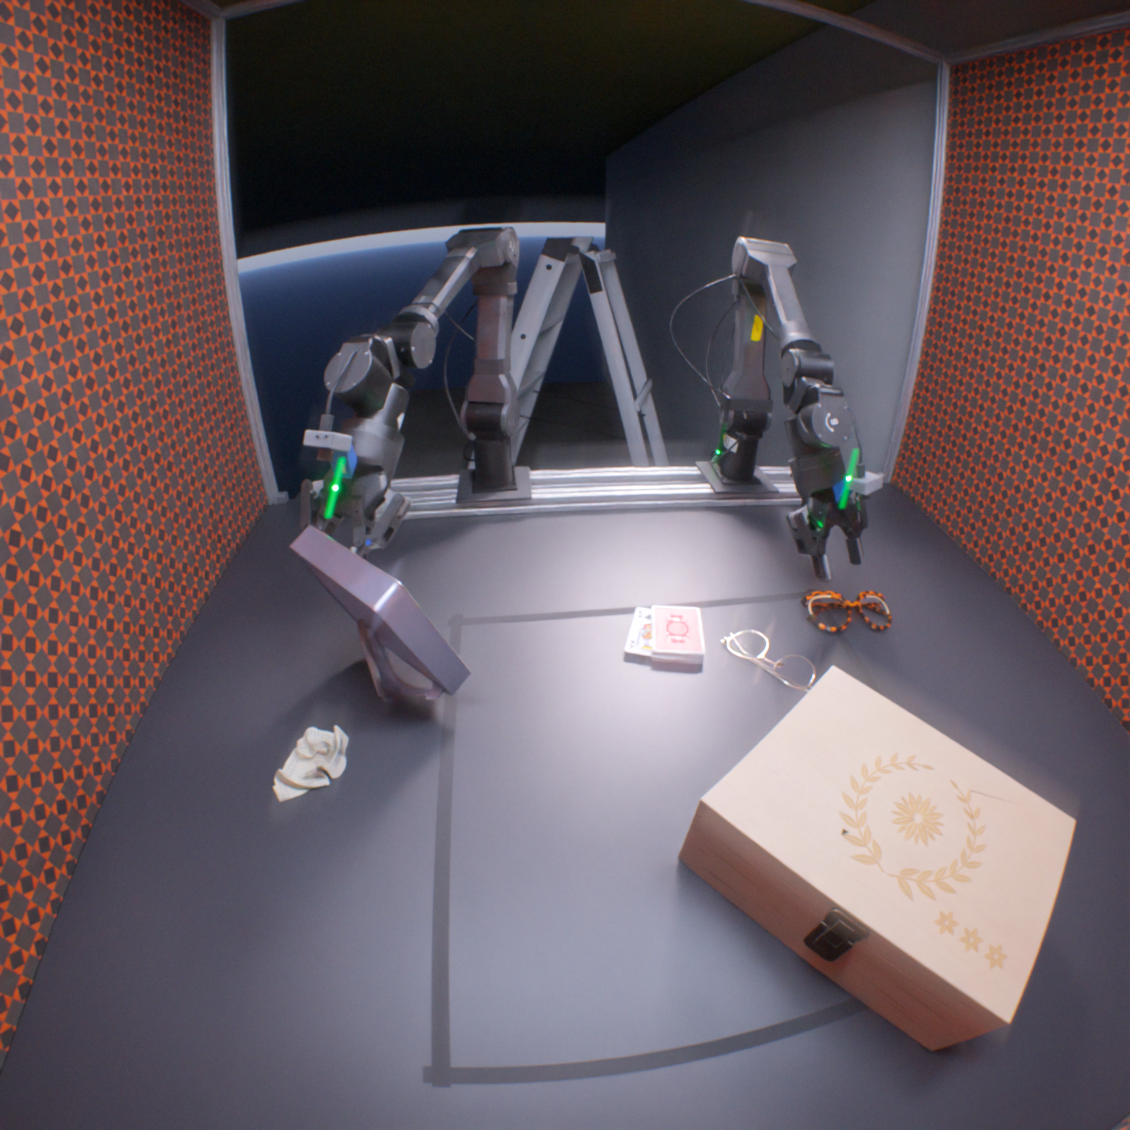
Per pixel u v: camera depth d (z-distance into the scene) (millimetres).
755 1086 258
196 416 697
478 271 771
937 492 933
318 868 413
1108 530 522
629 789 501
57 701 384
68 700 402
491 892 410
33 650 358
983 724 529
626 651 652
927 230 784
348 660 642
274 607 723
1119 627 503
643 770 520
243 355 813
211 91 534
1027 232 562
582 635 689
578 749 543
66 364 396
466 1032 303
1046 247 534
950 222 732
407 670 632
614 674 632
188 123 508
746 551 850
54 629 393
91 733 430
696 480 1031
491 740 551
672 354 2793
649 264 3028
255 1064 251
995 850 301
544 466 3231
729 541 874
